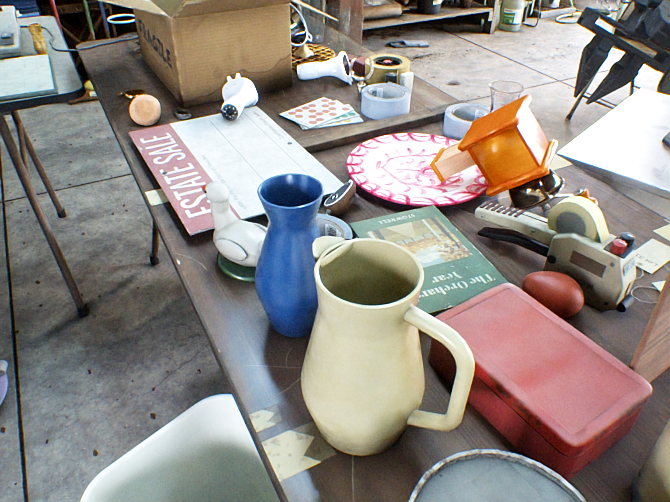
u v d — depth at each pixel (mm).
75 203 2314
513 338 622
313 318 687
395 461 574
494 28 4418
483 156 901
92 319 1771
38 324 1751
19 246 2075
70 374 1593
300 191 654
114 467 829
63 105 3123
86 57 1566
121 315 1787
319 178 992
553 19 4645
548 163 873
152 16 1307
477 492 450
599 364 593
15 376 1590
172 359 1641
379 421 522
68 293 1869
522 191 912
